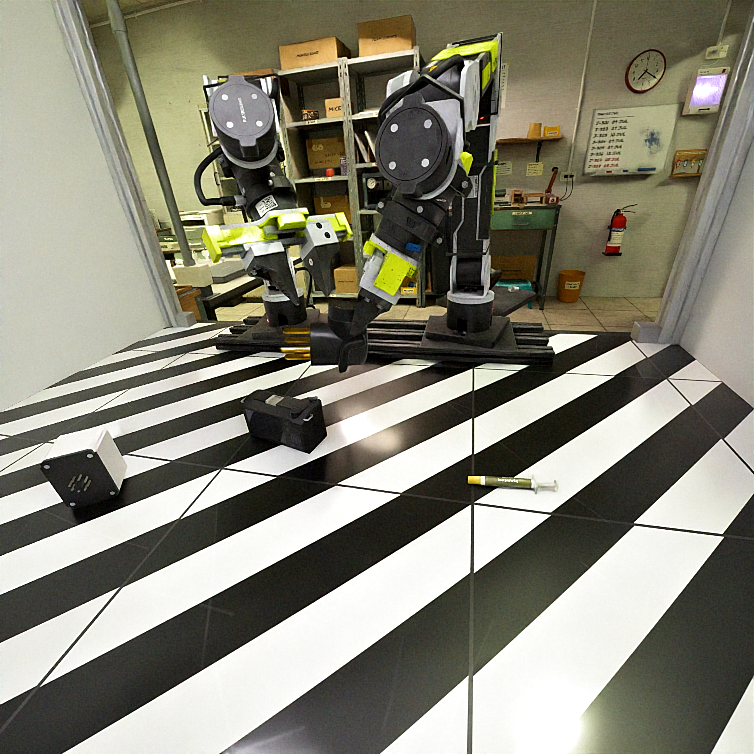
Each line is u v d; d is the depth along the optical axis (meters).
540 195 2.788
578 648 0.271
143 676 0.271
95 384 0.720
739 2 2.248
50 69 0.683
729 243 0.587
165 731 0.241
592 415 0.530
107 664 0.279
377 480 0.442
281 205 0.404
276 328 0.797
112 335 0.854
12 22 0.616
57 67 0.694
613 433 0.491
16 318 0.662
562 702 0.243
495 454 0.470
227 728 0.242
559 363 0.679
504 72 2.733
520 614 0.296
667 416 0.517
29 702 0.258
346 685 0.260
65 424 0.595
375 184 2.945
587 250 3.193
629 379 0.613
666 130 2.653
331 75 2.925
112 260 0.842
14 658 0.285
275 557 0.357
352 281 3.466
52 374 0.729
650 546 0.341
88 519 0.412
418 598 0.313
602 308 3.070
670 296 0.688
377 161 0.294
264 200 0.401
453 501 0.406
